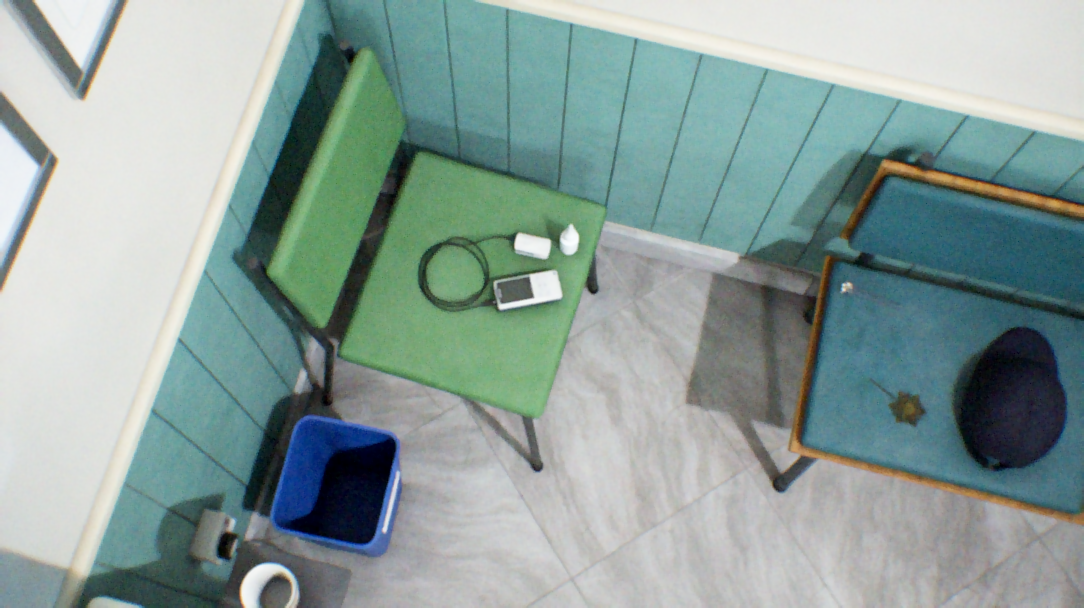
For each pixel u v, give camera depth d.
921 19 1.698
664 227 2.589
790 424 2.625
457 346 2.166
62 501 1.506
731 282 2.734
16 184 1.191
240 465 2.241
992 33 1.686
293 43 1.941
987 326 2.214
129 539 1.756
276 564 1.711
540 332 2.178
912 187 1.968
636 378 2.654
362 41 2.157
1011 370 2.073
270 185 2.005
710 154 2.223
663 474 2.583
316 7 2.013
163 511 1.875
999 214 1.963
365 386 2.637
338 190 1.957
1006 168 2.002
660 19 1.864
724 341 2.686
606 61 2.008
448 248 2.230
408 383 2.641
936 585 2.514
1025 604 2.504
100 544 1.649
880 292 2.233
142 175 1.503
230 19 1.665
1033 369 2.066
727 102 2.032
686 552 2.528
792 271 2.639
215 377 1.967
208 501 2.097
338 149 1.919
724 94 2.011
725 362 2.670
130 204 1.489
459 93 2.250
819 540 2.541
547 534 2.535
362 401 2.626
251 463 2.314
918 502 2.572
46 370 1.374
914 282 2.241
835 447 2.135
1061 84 1.757
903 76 1.841
